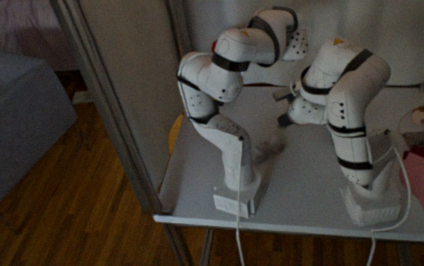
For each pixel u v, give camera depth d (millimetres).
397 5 1290
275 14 965
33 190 2507
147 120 1208
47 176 2572
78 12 758
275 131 1428
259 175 1213
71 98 3084
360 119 849
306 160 1324
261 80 1610
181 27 1424
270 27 953
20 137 2101
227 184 1201
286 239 2068
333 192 1228
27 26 2885
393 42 1384
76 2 750
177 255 1450
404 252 1719
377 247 1977
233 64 888
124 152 1089
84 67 873
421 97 1449
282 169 1311
